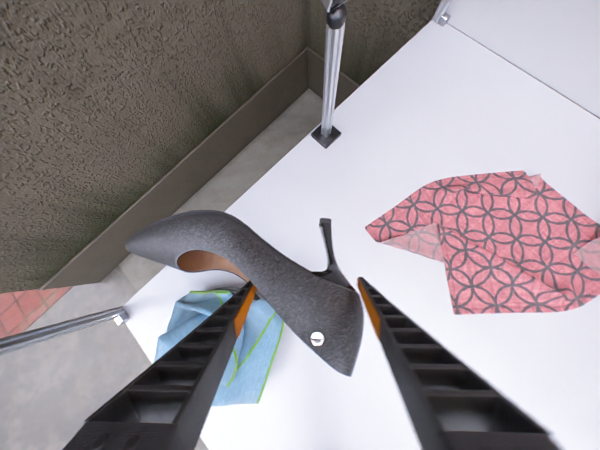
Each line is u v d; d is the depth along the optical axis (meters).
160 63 0.695
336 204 0.488
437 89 0.519
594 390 0.381
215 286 0.477
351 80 1.050
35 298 1.271
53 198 0.755
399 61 0.543
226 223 0.184
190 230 0.178
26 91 0.532
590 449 0.366
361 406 0.409
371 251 0.461
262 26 0.856
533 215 0.444
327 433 0.405
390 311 0.137
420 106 0.515
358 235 0.470
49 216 0.790
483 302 0.422
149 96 0.742
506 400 0.076
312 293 0.161
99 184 0.840
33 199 0.713
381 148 0.504
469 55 0.529
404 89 0.527
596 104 0.460
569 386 0.385
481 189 0.452
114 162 0.820
